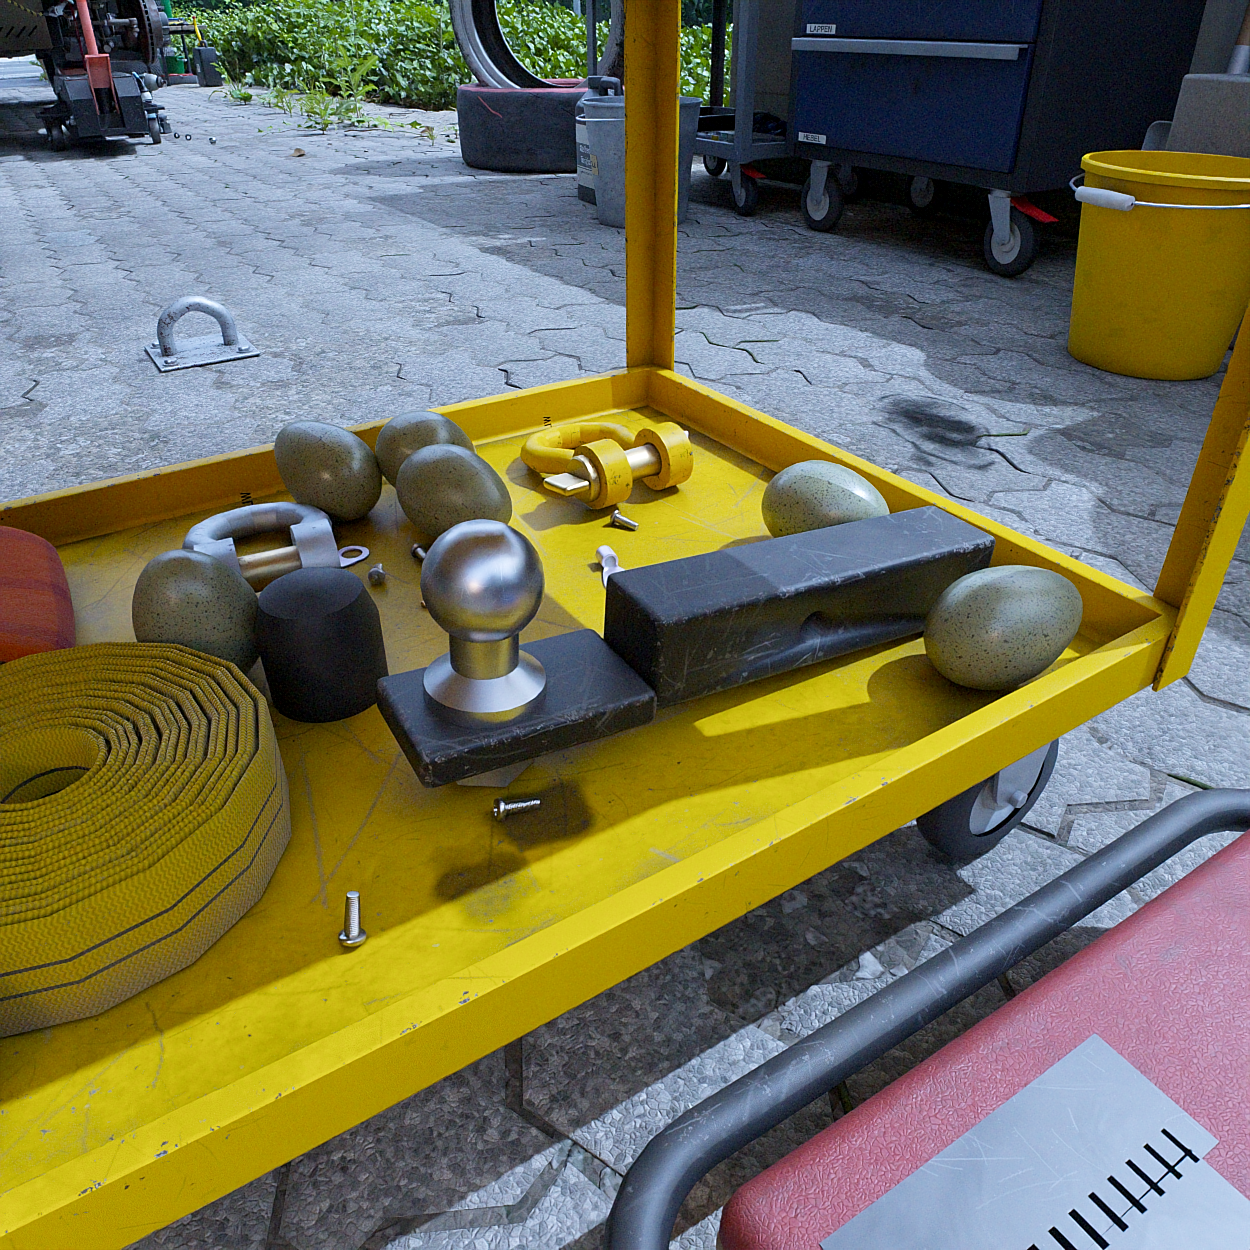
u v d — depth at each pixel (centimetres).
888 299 164.7
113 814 33.3
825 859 37.4
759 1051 45.3
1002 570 45.6
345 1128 28.8
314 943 34.7
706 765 42.9
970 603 44.6
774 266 185.9
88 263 195.5
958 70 167.9
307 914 35.8
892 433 111.7
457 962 34.0
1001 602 44.0
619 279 177.0
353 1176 40.4
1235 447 43.4
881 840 56.9
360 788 41.7
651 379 81.1
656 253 77.1
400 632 52.2
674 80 68.8
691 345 141.3
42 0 380.9
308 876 37.4
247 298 167.7
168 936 32.5
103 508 61.9
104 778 34.8
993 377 129.1
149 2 430.7
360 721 45.6
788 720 45.6
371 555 59.6
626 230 75.1
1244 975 35.5
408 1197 39.6
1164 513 93.8
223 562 45.6
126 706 38.5
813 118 199.9
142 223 233.9
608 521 63.4
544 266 186.3
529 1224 38.8
